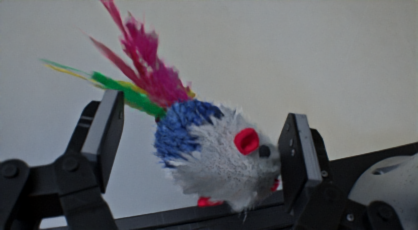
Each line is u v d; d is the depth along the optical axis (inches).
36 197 4.14
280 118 14.73
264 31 17.40
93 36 15.82
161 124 6.03
